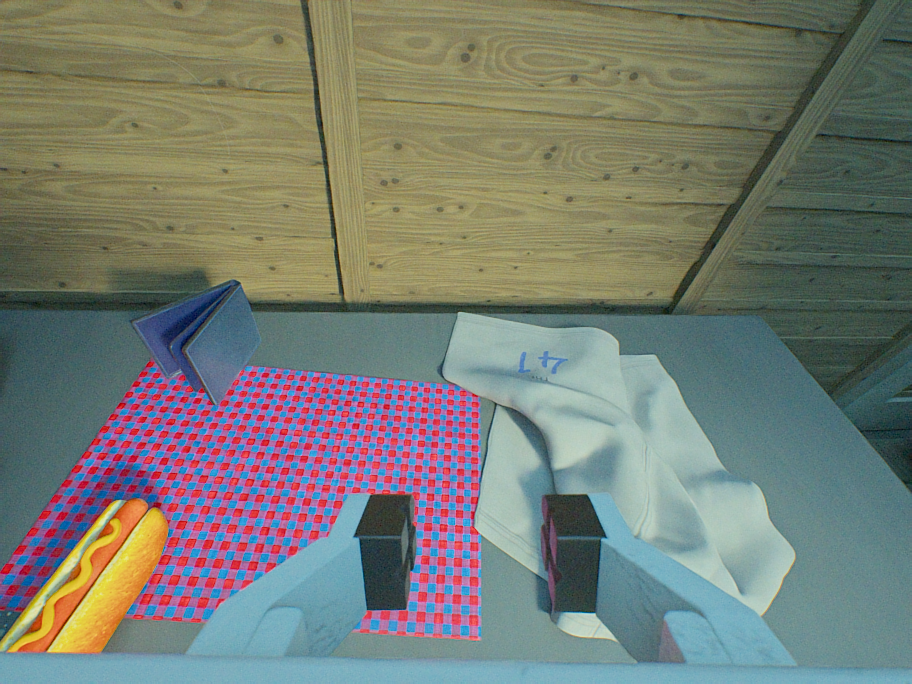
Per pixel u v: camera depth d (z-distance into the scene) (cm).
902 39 49.1
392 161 54.1
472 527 38.8
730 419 50.9
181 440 41.6
